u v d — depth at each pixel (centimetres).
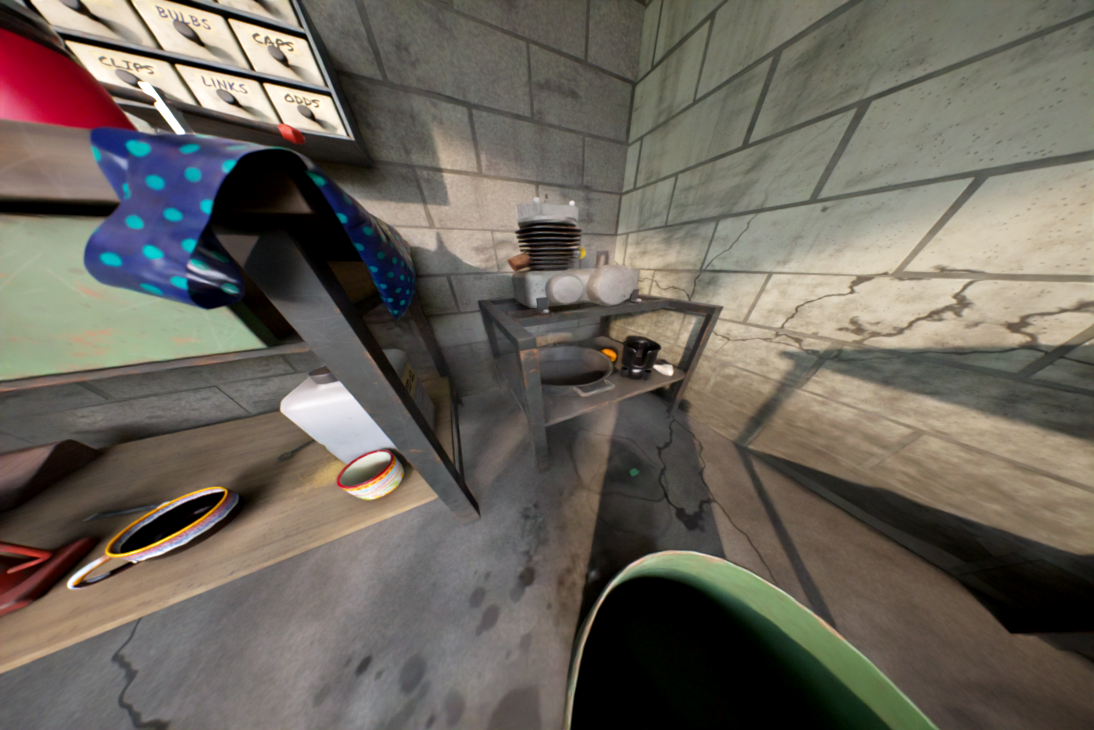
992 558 38.0
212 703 31.3
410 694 31.7
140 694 32.1
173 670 34.0
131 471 48.5
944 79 30.6
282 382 69.1
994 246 30.9
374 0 42.7
